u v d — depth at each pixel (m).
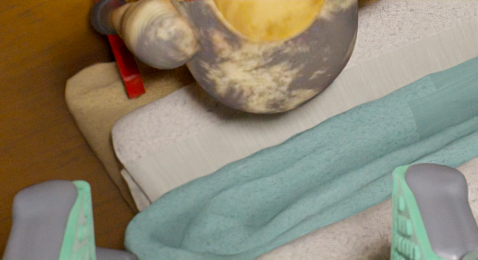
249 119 0.611
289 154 0.606
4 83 0.647
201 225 0.601
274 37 0.415
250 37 0.410
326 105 0.619
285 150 0.605
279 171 0.600
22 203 0.241
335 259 0.569
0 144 0.683
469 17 0.624
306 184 0.607
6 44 0.625
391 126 0.607
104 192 0.757
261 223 0.619
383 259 0.571
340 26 0.425
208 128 0.609
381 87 0.625
